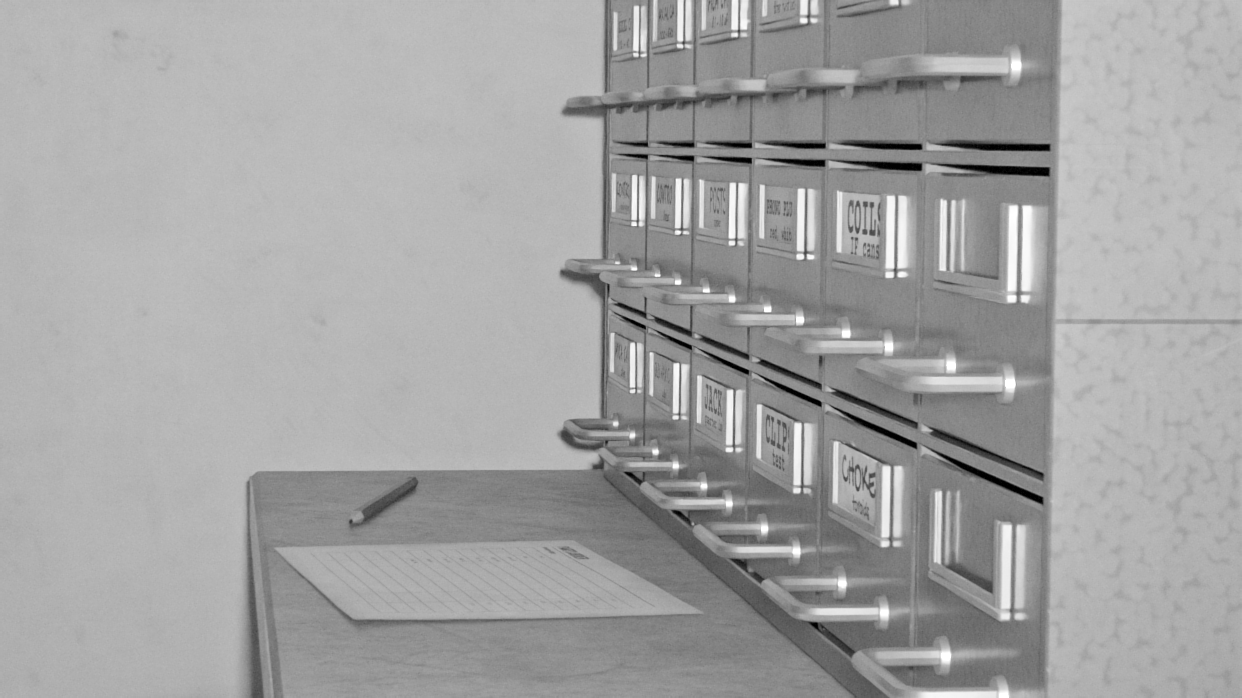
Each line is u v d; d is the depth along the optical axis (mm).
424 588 1210
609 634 1105
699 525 1135
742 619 1143
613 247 1588
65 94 1797
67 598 1819
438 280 1836
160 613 1827
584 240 1847
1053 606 755
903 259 917
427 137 1829
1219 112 752
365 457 1838
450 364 1841
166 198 1810
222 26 1807
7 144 1795
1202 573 760
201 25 1806
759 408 1150
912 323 905
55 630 1819
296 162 1819
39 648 1818
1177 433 756
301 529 1396
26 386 1806
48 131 1798
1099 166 748
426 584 1221
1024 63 779
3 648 1815
